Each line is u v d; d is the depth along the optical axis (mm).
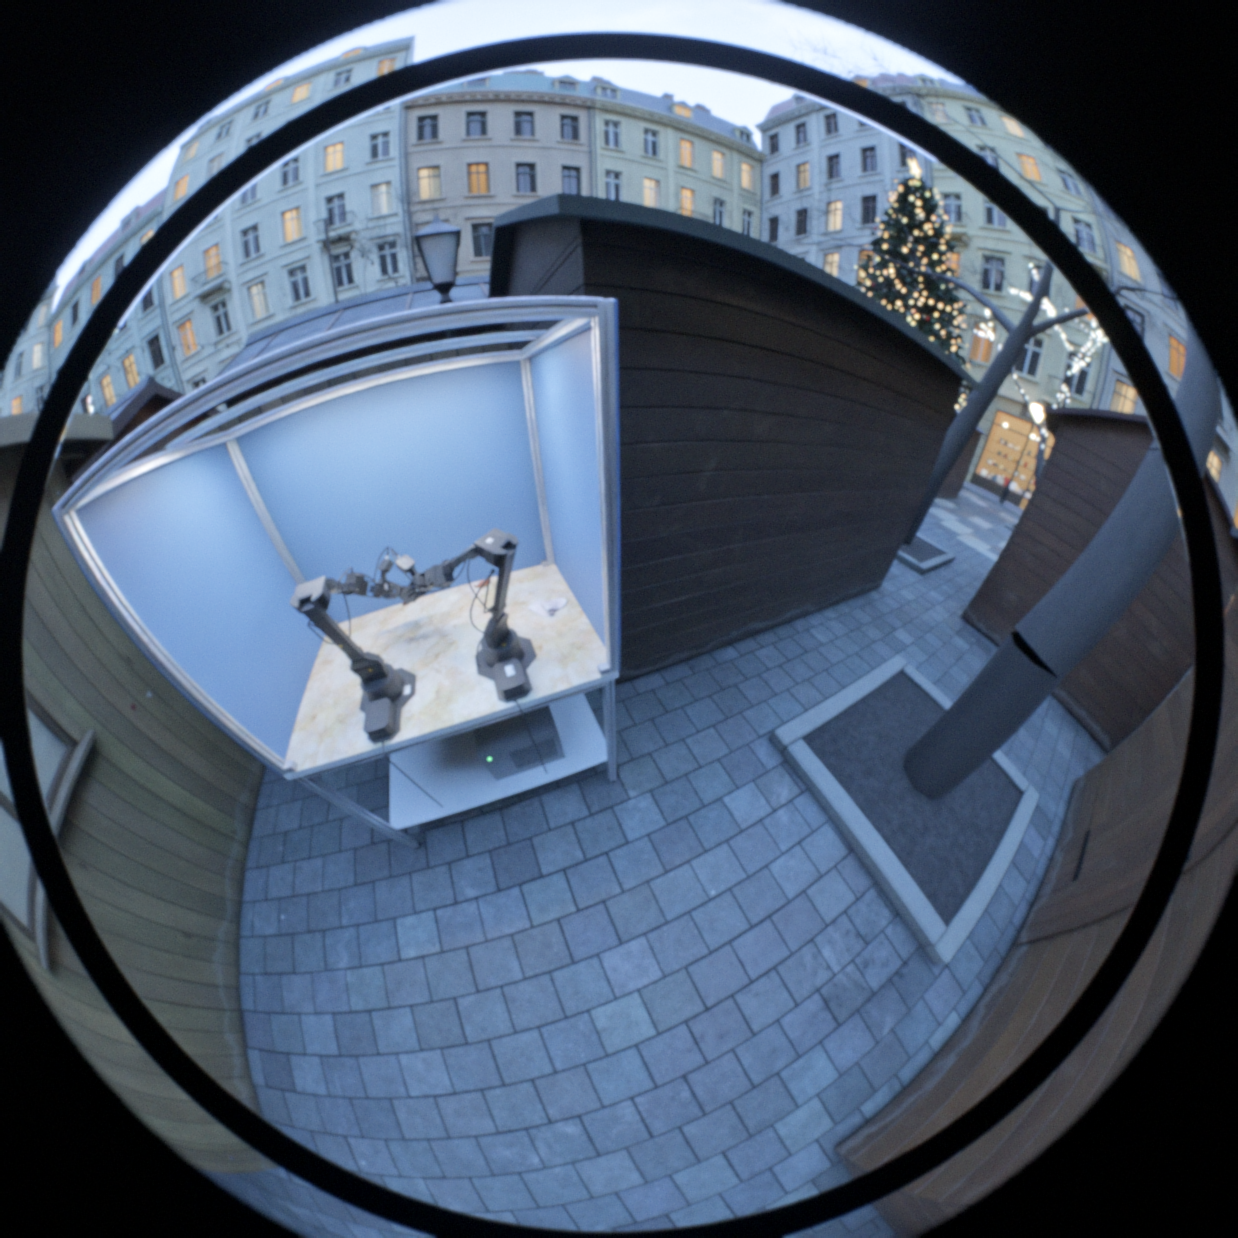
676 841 1380
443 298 1294
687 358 964
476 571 1387
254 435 661
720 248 692
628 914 1152
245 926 849
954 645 2260
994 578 2113
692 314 853
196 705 461
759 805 1476
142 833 549
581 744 1534
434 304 1893
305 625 1038
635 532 1405
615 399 499
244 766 1372
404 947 988
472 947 1029
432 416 922
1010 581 1960
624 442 1116
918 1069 425
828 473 1593
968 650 2200
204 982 455
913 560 3274
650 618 1806
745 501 1516
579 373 595
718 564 1738
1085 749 1225
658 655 2063
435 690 953
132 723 669
